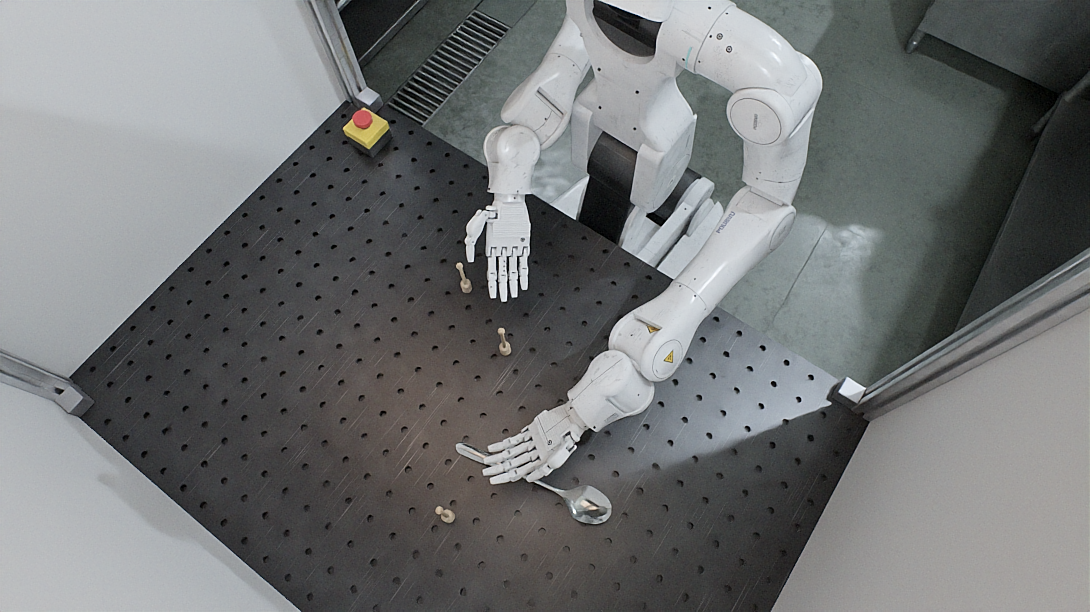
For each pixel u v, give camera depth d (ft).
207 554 3.421
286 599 3.658
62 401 3.981
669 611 3.641
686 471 3.931
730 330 4.270
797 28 8.609
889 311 7.088
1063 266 2.414
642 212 4.809
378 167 4.753
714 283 3.528
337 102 4.918
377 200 4.648
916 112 8.091
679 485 3.938
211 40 3.723
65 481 2.958
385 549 3.769
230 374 4.167
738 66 2.867
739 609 3.643
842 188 7.676
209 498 3.877
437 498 3.876
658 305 3.521
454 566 3.733
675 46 2.971
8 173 3.163
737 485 3.899
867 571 2.784
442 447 3.989
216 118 4.053
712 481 3.908
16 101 3.017
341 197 4.658
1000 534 2.037
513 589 3.687
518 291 4.379
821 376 4.151
